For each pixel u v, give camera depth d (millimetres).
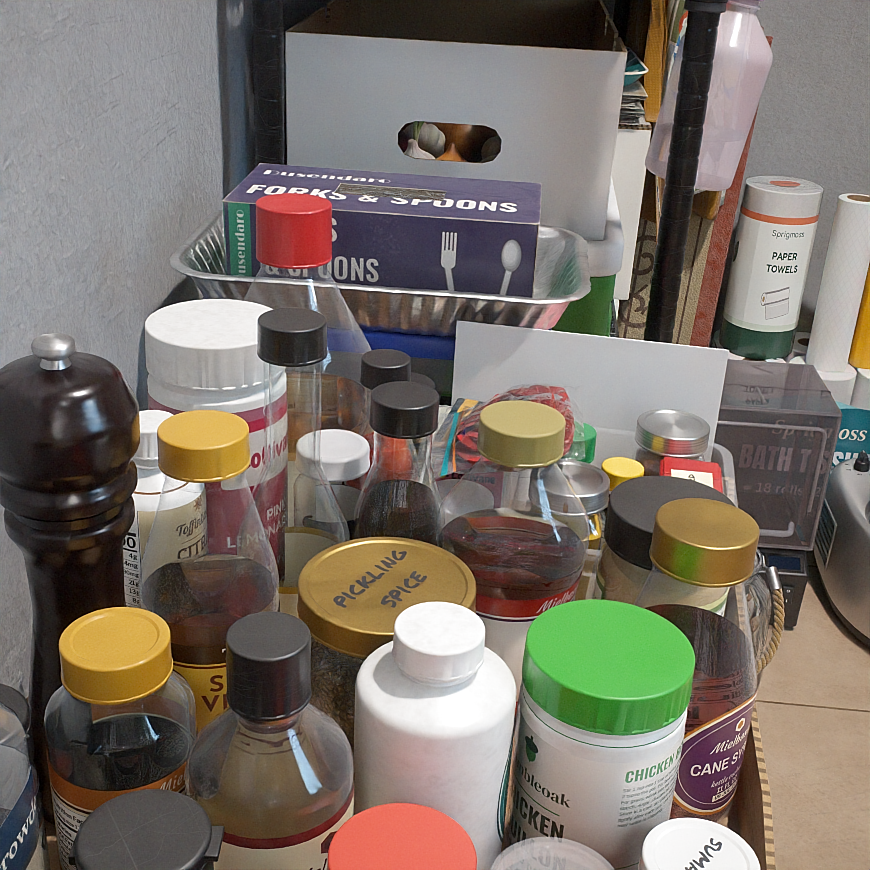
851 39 1907
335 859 418
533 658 465
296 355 560
